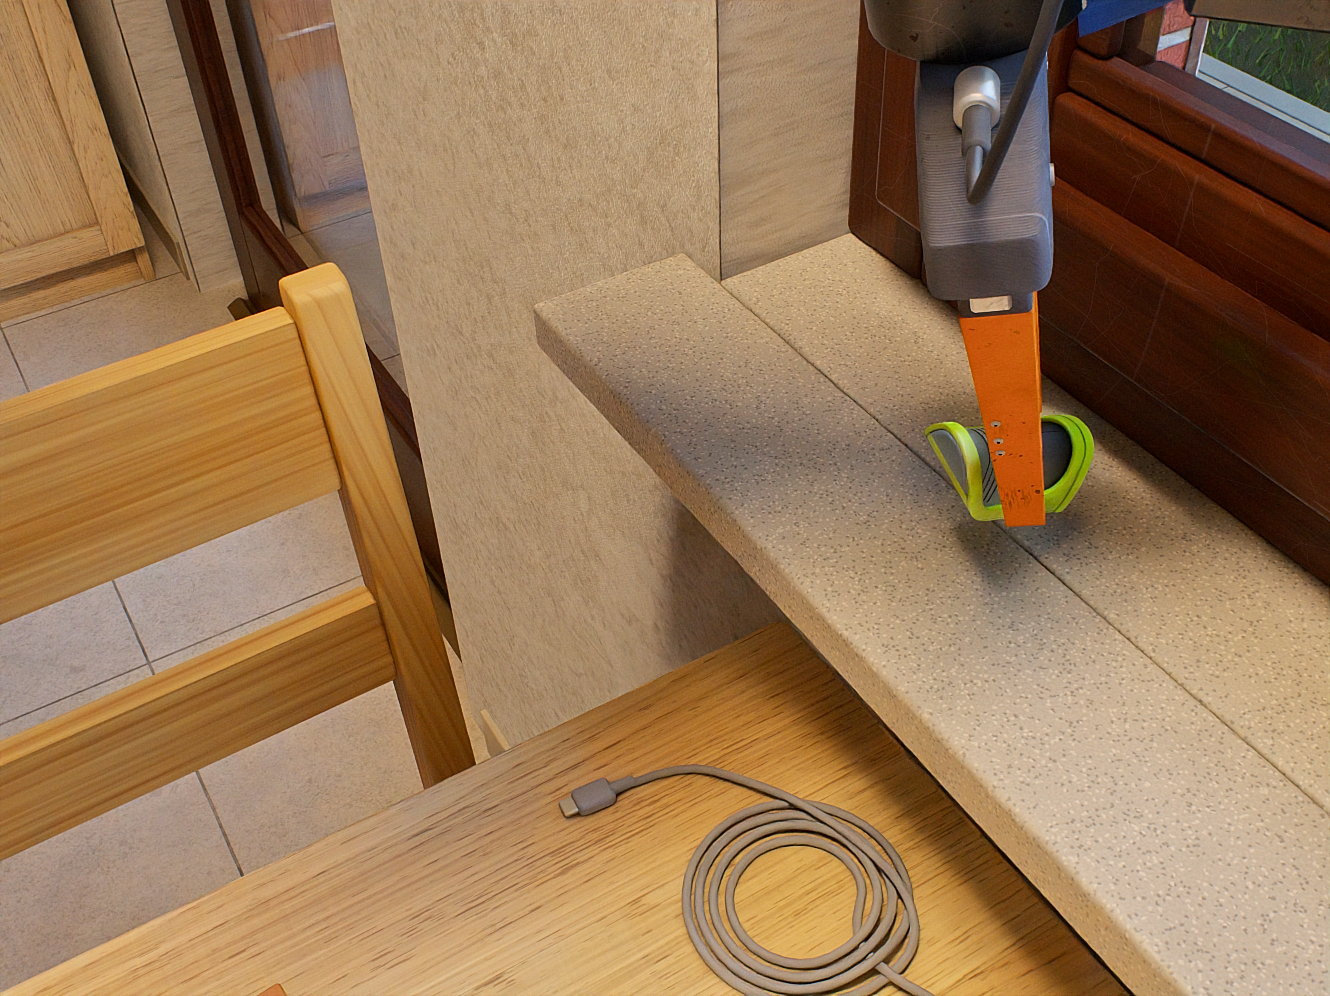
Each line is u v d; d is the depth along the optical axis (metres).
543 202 0.835
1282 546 0.522
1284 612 0.504
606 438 0.891
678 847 0.589
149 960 0.560
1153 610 0.507
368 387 0.705
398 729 1.598
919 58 0.363
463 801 0.609
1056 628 0.502
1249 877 0.427
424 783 0.878
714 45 0.600
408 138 1.015
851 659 0.506
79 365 2.125
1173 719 0.471
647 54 0.655
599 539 0.978
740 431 0.588
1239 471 0.526
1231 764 0.457
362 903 0.575
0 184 2.071
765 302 0.655
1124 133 0.513
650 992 0.542
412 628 0.786
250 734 0.772
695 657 0.899
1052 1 0.284
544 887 0.577
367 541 0.746
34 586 0.668
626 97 0.690
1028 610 0.509
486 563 1.282
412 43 0.931
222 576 1.786
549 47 0.746
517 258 0.910
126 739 0.732
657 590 0.914
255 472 0.701
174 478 0.680
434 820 0.603
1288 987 0.401
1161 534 0.535
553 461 1.002
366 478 0.728
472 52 0.845
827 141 0.665
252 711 0.765
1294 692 0.478
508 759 0.625
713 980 0.545
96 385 0.643
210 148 2.028
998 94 0.345
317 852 0.593
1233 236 0.485
